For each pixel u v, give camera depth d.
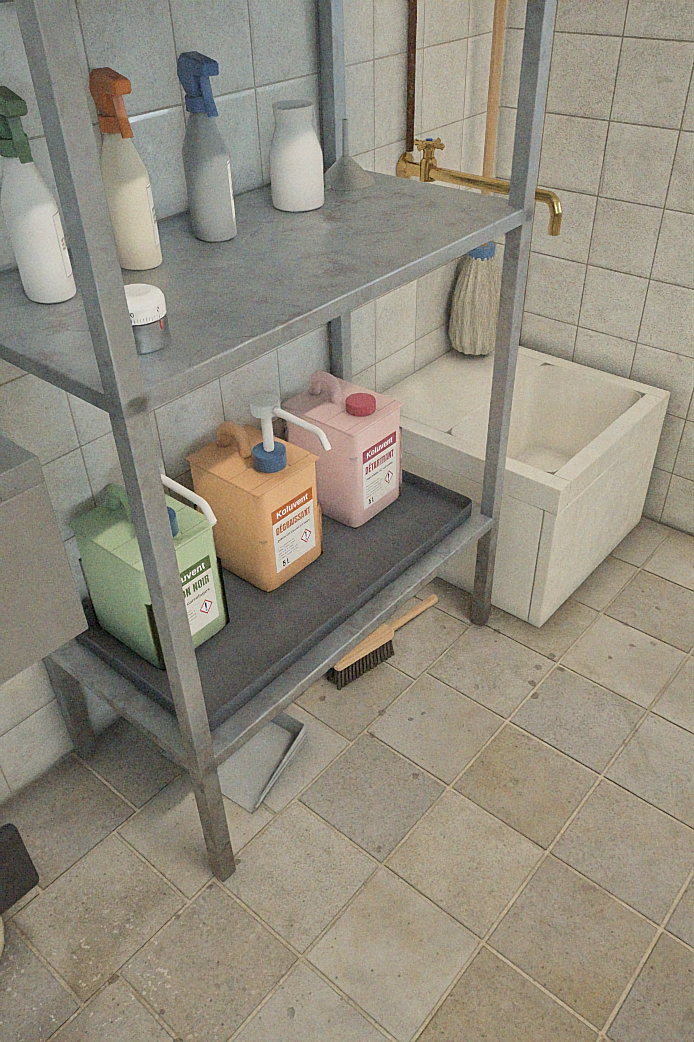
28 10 0.645
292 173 1.276
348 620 1.443
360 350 1.821
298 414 1.577
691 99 1.623
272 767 1.563
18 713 1.463
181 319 0.998
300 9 1.351
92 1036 1.210
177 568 1.001
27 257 1.009
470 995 1.241
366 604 1.474
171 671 1.096
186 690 1.108
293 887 1.380
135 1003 1.243
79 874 1.407
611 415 1.993
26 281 1.034
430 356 2.050
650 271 1.835
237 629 1.427
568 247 1.933
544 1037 1.195
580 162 1.821
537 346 2.115
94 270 0.761
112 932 1.328
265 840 1.448
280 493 1.404
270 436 1.384
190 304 1.033
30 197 0.970
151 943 1.313
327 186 1.407
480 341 1.983
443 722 1.641
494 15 1.632
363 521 1.644
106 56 1.134
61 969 1.285
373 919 1.334
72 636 0.968
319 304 1.024
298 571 1.536
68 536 1.397
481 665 1.758
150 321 0.906
